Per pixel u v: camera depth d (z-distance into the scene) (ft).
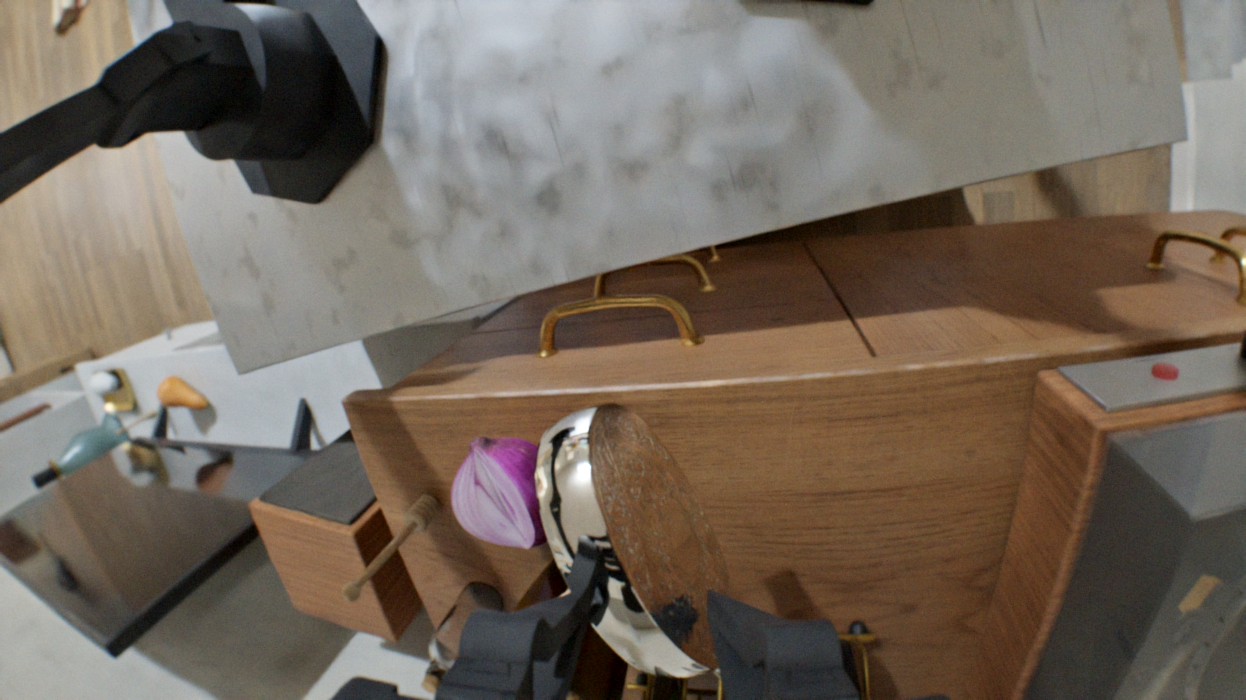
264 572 2.661
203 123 1.077
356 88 1.209
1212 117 1.970
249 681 1.854
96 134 0.738
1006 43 0.878
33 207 5.239
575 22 1.076
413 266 1.366
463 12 1.119
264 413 2.745
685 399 1.028
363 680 0.336
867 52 0.962
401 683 1.880
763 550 1.103
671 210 1.166
